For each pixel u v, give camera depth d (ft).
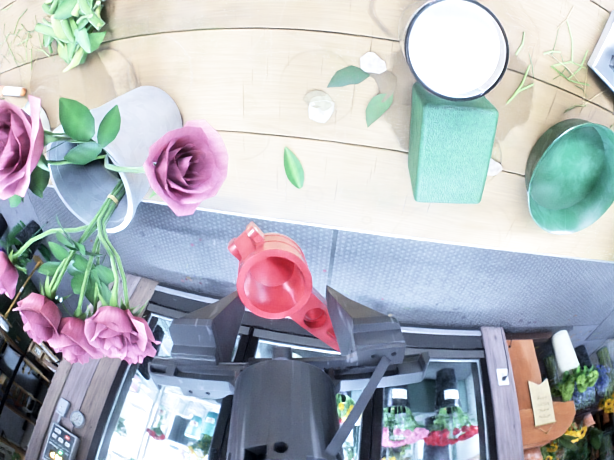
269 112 1.219
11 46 0.960
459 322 6.785
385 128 1.214
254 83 1.149
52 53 1.034
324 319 0.853
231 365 0.586
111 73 1.127
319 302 0.819
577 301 6.134
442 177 1.028
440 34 0.642
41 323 0.616
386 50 1.028
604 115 0.997
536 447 4.639
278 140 1.292
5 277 0.676
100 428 3.949
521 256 5.407
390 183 1.363
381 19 0.960
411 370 0.586
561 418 4.965
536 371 6.050
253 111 1.221
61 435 3.468
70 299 8.913
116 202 1.059
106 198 1.118
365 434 4.800
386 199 1.415
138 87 1.152
